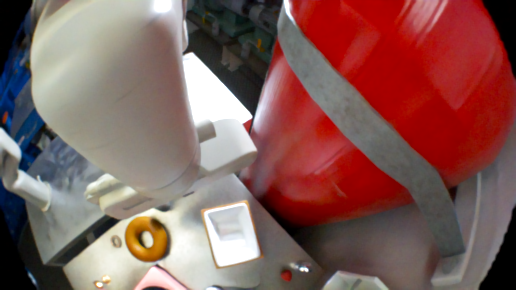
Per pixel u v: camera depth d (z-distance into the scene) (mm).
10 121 288
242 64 1868
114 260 281
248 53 1472
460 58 53
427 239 179
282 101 235
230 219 365
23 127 356
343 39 117
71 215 379
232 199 406
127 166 73
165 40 51
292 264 357
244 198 412
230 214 362
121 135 56
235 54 1522
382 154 137
